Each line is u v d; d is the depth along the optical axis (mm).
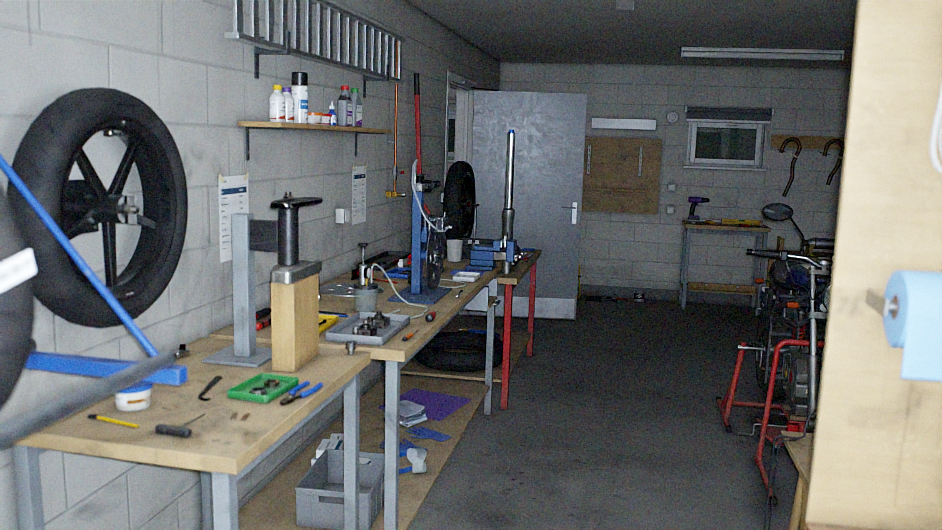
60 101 1734
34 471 1766
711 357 5883
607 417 4517
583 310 7434
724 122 7718
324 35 3435
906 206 1285
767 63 7216
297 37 2930
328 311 2974
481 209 6881
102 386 1282
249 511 2869
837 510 1384
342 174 3766
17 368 969
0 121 1671
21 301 932
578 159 6763
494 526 3185
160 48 2240
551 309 6984
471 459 3860
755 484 3650
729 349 6134
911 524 1361
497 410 4583
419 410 3834
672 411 4649
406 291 3405
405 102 4741
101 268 2044
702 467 3835
